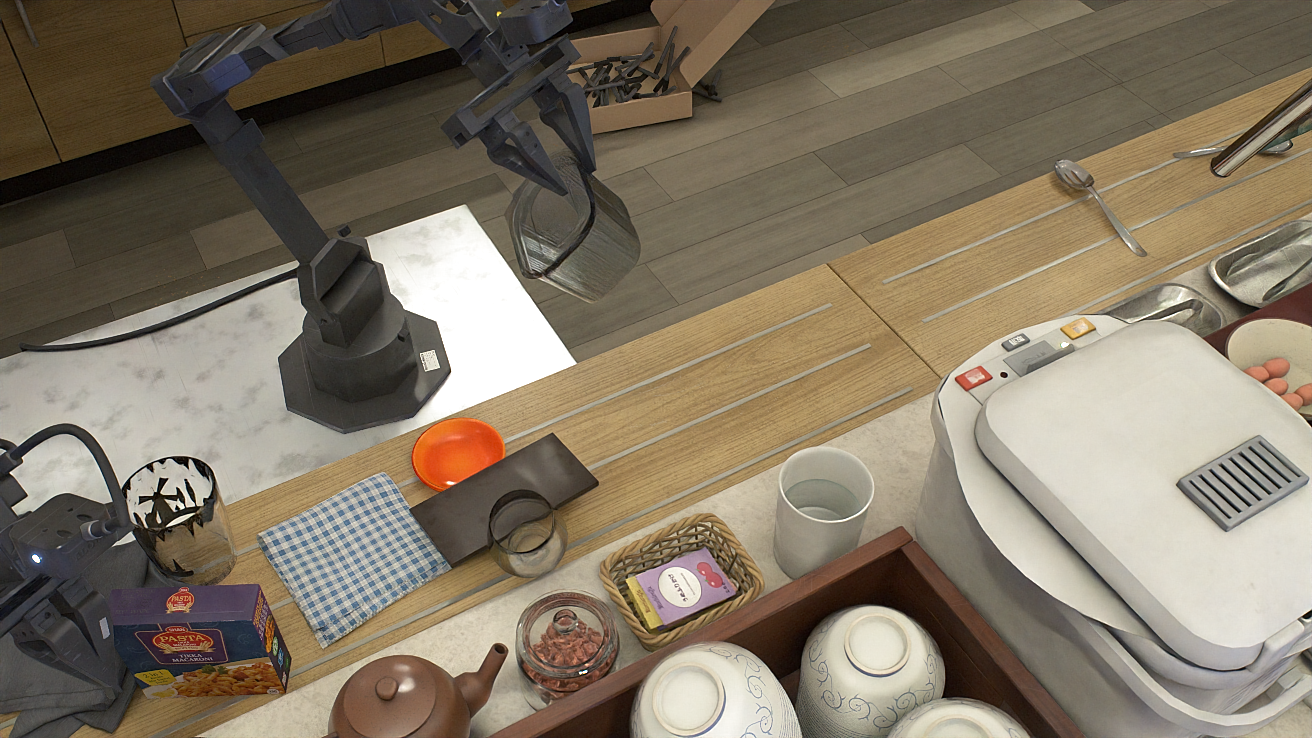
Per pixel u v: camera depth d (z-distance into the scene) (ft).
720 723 2.608
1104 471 2.916
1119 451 2.949
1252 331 3.934
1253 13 11.109
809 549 3.532
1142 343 3.223
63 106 8.545
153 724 3.513
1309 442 2.988
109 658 2.674
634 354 4.579
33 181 9.004
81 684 3.533
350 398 4.677
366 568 3.854
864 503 3.577
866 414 4.380
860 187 9.221
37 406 4.704
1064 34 10.795
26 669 3.608
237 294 5.127
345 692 3.075
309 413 4.655
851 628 3.003
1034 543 2.987
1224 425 3.006
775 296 4.808
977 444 3.208
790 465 3.580
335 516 3.973
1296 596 2.706
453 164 9.372
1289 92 5.864
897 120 9.837
